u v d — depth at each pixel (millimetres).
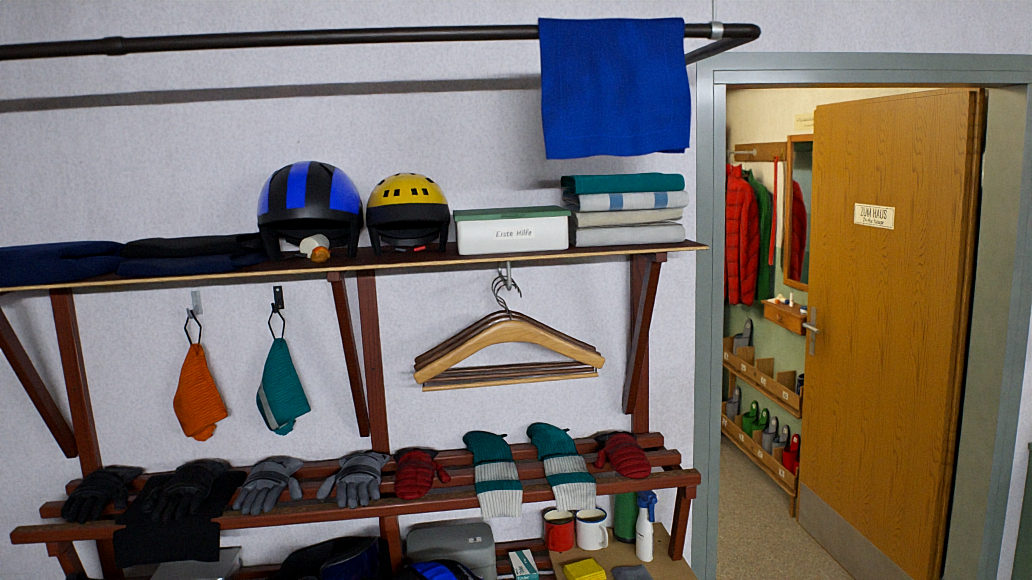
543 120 1212
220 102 1590
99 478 1541
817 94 3120
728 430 4097
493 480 1595
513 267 1755
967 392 2163
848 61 1768
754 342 3946
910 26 1776
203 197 1624
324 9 1582
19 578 1734
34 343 1632
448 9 1619
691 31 1227
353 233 1466
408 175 1476
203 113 1589
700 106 1739
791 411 3333
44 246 1350
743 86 1818
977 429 2125
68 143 1560
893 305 2489
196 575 1631
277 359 1625
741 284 3654
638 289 1783
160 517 1428
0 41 1498
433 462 1636
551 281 1775
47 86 1531
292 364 1634
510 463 1661
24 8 1493
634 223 1494
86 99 1548
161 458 1726
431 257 1450
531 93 1681
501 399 1817
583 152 1235
